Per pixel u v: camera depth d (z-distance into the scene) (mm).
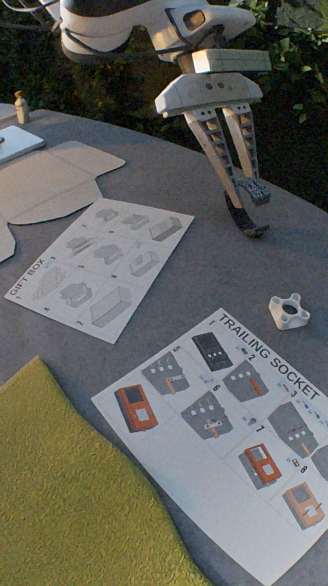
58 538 166
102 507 185
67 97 1363
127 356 278
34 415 233
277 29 488
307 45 467
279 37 501
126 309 312
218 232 390
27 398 244
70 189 484
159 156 559
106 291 329
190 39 257
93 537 169
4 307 322
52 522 175
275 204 435
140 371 266
